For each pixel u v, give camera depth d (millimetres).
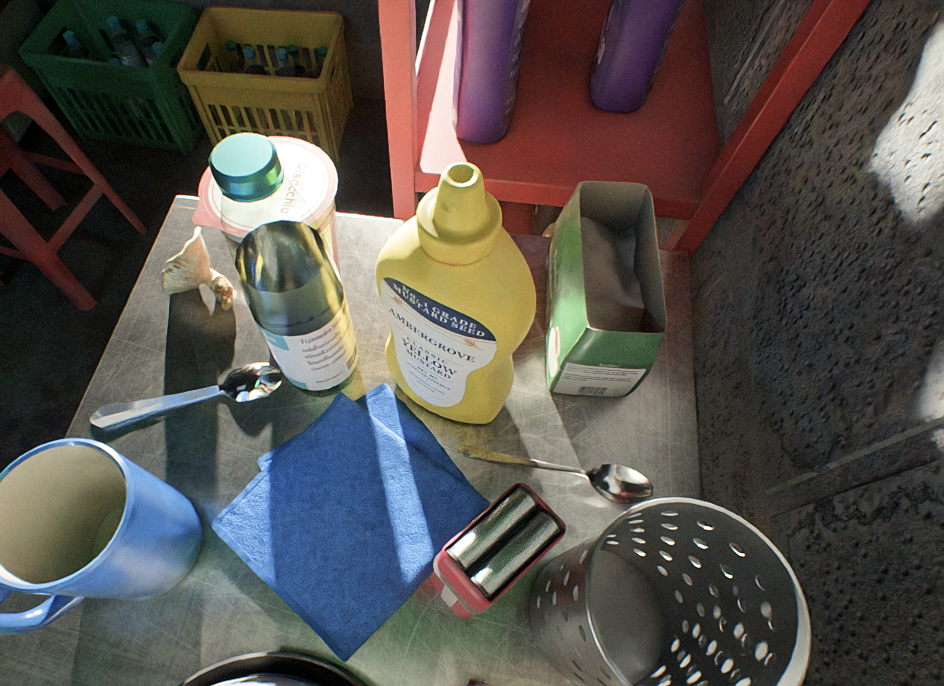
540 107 479
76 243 1437
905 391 243
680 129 465
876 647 240
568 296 345
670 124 468
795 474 311
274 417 380
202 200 324
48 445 269
